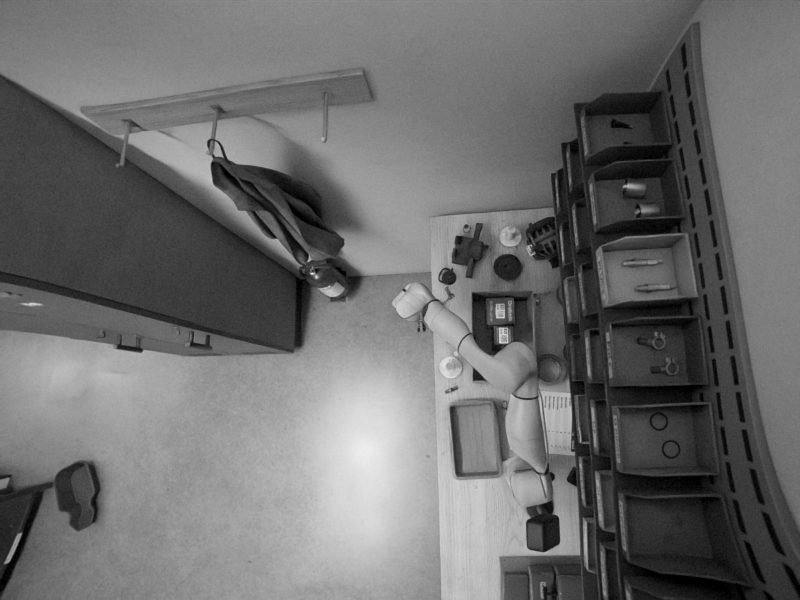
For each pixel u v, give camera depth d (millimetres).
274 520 2521
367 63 991
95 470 2731
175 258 1566
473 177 1528
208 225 1782
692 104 847
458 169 1473
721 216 780
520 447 1134
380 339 2630
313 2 823
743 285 742
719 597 805
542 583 1396
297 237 1539
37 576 2654
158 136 1235
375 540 2425
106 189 1253
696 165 848
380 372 2593
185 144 1283
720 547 826
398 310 1197
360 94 1069
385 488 2469
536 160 1425
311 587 2423
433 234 1757
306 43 925
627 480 903
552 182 1417
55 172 1099
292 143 1302
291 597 2427
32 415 2863
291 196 1390
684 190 905
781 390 668
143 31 881
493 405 1566
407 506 2435
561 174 1400
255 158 1378
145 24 866
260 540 2510
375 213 1807
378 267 2552
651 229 977
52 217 1082
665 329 944
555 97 1115
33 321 1441
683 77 877
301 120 1194
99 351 2881
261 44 922
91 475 2655
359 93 1066
